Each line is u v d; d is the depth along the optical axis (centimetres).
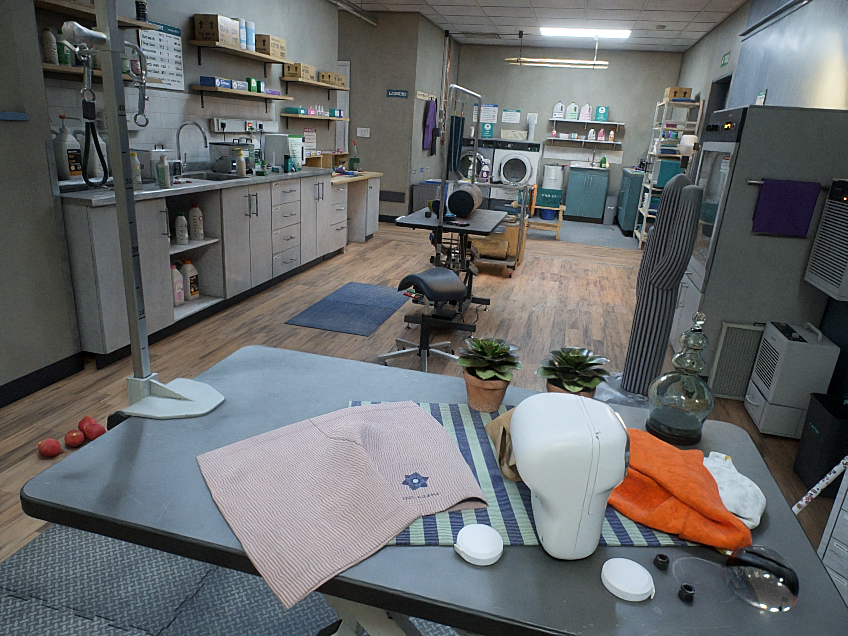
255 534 64.4
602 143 965.5
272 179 433.3
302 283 489.8
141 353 91.4
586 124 963.0
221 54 448.9
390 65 758.3
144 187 325.4
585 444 58.5
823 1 368.2
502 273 573.7
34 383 275.9
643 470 74.0
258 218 425.7
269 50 477.0
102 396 277.1
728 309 315.5
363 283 499.2
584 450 58.4
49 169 267.6
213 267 394.0
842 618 59.0
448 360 349.4
